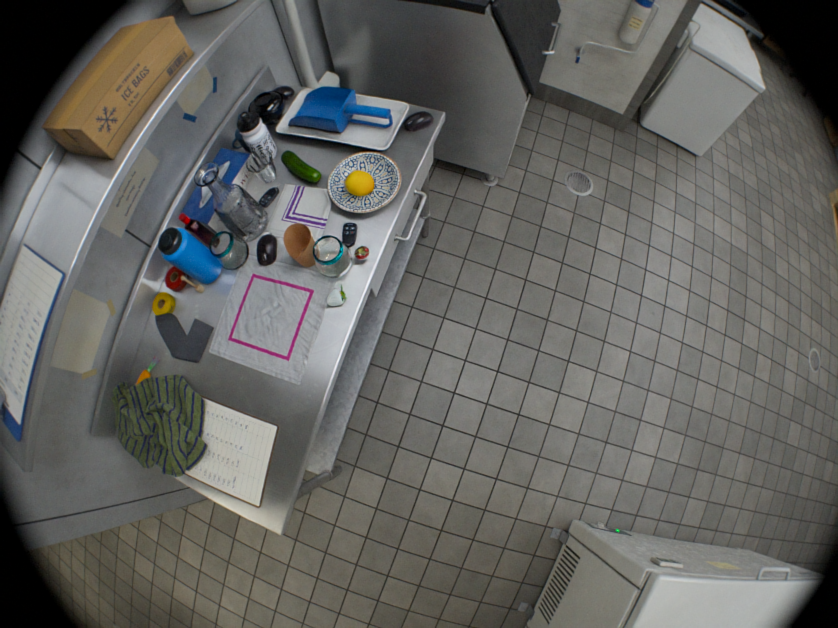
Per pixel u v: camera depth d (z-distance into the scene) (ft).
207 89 2.826
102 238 2.400
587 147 6.822
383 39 3.846
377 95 4.975
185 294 3.291
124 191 2.442
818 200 6.907
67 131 1.291
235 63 2.995
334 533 5.631
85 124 1.265
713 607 2.785
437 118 3.610
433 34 3.600
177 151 2.888
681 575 2.961
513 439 5.901
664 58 4.669
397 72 4.403
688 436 5.880
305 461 3.080
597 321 6.218
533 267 6.366
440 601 5.438
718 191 6.749
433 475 5.807
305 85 4.435
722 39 4.333
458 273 6.340
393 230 3.449
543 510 5.705
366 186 3.268
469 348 6.136
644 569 3.180
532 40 3.803
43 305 1.433
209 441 3.047
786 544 5.389
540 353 6.126
